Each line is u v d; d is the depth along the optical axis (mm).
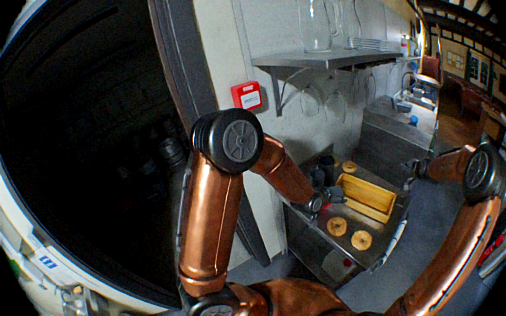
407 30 1330
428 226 1031
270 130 689
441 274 78
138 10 1127
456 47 2383
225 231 240
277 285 368
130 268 1261
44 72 683
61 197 1360
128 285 604
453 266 66
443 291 55
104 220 1885
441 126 2243
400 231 540
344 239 560
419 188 1443
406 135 792
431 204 1202
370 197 671
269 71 577
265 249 1122
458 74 2896
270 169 299
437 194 1251
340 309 267
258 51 522
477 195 74
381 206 613
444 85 3818
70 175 1802
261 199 842
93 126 2828
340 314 217
